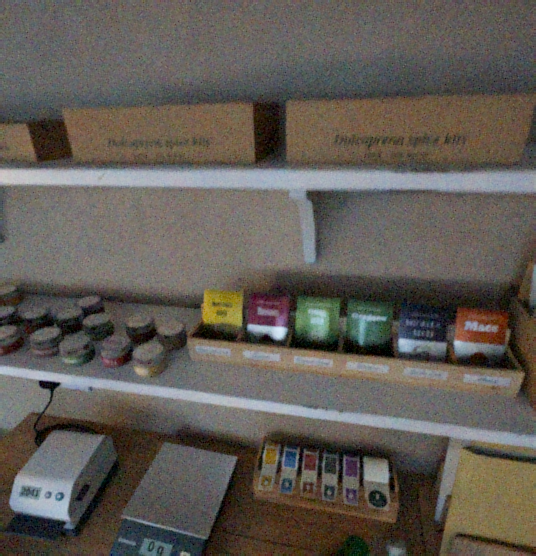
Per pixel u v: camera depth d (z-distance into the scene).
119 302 0.840
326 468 0.814
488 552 0.635
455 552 0.655
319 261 0.704
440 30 0.521
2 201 0.798
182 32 0.589
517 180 0.359
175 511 0.765
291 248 0.705
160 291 0.811
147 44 0.607
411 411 0.523
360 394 0.556
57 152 0.541
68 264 0.833
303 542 0.746
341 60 0.560
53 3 0.610
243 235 0.714
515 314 0.591
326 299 0.620
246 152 0.438
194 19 0.578
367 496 0.764
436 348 0.581
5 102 0.701
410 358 0.588
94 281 0.838
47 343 0.647
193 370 0.617
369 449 0.880
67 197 0.760
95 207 0.756
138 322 0.692
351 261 0.691
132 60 0.622
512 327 0.598
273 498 0.817
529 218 0.598
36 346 0.646
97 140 0.467
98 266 0.818
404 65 0.546
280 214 0.681
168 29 0.591
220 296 0.657
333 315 0.618
